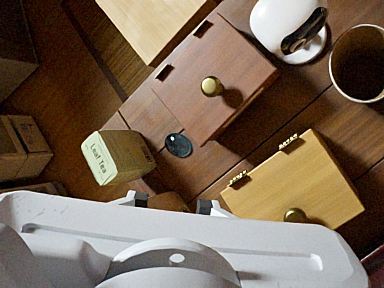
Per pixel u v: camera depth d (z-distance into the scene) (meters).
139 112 0.458
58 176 1.561
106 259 0.128
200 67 0.351
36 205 0.164
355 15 0.330
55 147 1.565
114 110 1.393
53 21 1.568
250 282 0.127
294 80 0.364
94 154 0.385
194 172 0.422
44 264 0.113
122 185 1.383
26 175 1.523
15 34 1.524
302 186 0.306
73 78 1.502
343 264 0.146
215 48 0.343
